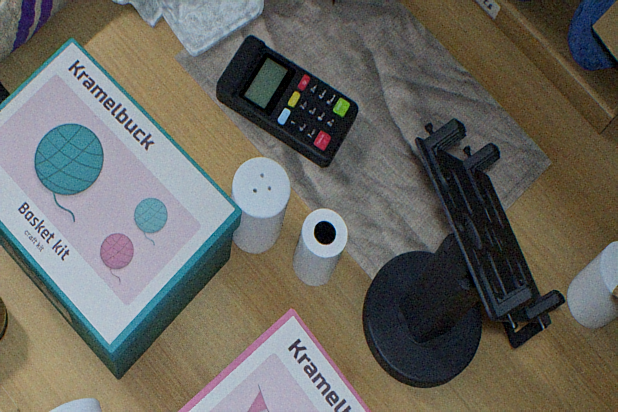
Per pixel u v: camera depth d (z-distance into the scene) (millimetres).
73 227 638
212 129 753
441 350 691
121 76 764
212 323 712
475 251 506
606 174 751
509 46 779
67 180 646
